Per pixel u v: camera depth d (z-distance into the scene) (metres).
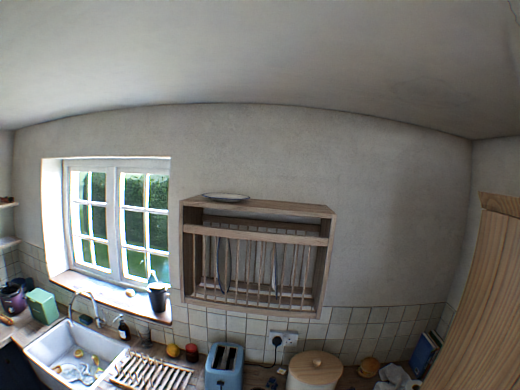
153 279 1.430
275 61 0.606
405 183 1.075
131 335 1.300
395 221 1.101
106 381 0.853
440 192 1.061
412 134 1.042
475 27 0.224
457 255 1.087
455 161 1.031
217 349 1.094
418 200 1.078
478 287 0.429
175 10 0.347
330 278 1.161
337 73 0.637
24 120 1.023
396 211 1.095
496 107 0.497
